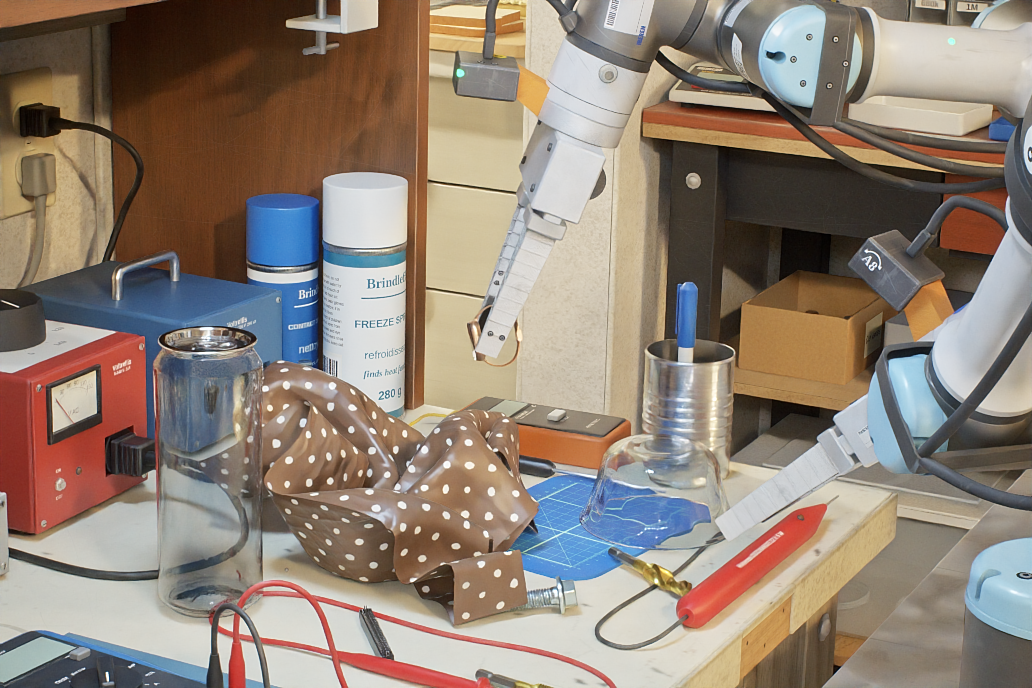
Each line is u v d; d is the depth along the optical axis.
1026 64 1.467
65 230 1.880
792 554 1.528
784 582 1.479
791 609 1.483
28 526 1.509
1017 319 1.105
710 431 1.645
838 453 1.323
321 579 1.464
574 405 2.933
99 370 1.540
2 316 1.533
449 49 2.943
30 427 1.490
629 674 1.332
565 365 2.925
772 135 2.780
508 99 1.530
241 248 1.858
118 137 1.768
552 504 1.604
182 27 1.834
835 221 2.840
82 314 1.690
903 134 1.447
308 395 1.563
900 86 1.459
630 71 1.522
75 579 1.453
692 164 2.873
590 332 2.896
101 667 1.191
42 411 1.493
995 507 1.717
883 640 1.465
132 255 1.913
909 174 2.780
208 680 1.158
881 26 1.446
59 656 1.228
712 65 2.917
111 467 1.573
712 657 1.360
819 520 1.558
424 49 1.743
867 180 2.808
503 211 3.015
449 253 3.070
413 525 1.395
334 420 1.560
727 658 1.382
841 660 2.980
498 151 2.997
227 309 1.684
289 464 1.456
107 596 1.427
